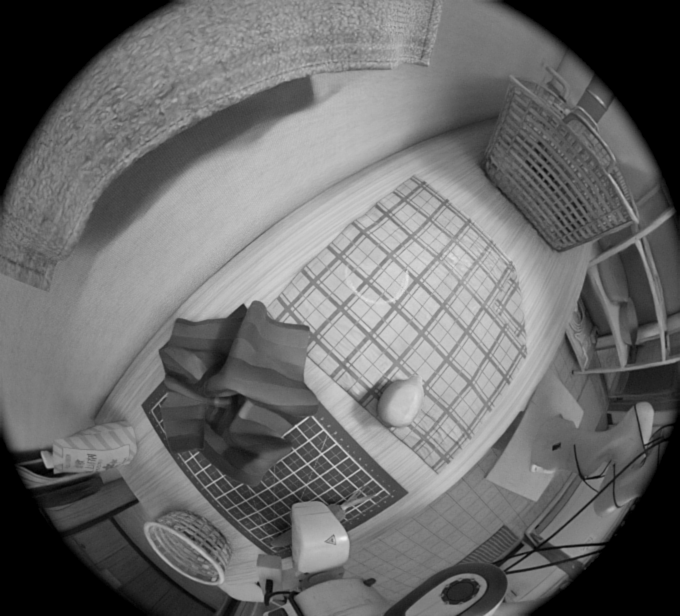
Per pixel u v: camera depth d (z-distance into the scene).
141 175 0.129
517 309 0.312
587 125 0.073
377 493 0.268
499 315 0.316
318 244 0.339
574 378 1.065
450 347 0.308
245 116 0.158
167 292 0.282
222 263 0.336
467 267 0.330
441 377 0.300
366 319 0.317
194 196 0.201
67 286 0.121
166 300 0.292
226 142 0.172
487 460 1.005
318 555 0.145
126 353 0.284
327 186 0.358
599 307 0.879
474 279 0.327
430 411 0.292
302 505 0.205
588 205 0.179
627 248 0.460
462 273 0.328
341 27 0.054
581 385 1.048
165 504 0.254
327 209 0.351
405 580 0.806
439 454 0.279
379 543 0.914
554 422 0.401
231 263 0.336
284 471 0.276
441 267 0.330
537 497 0.370
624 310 0.543
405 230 0.340
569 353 1.104
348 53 0.075
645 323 0.430
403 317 0.317
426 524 0.934
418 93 0.244
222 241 0.297
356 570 0.857
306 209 0.351
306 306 0.321
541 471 0.384
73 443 0.129
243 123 0.164
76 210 0.051
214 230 0.268
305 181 0.312
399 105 0.258
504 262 0.332
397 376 0.302
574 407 0.423
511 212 0.355
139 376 0.303
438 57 0.166
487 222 0.348
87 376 0.217
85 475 0.337
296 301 0.321
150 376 0.303
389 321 0.316
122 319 0.234
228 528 0.252
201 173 0.183
